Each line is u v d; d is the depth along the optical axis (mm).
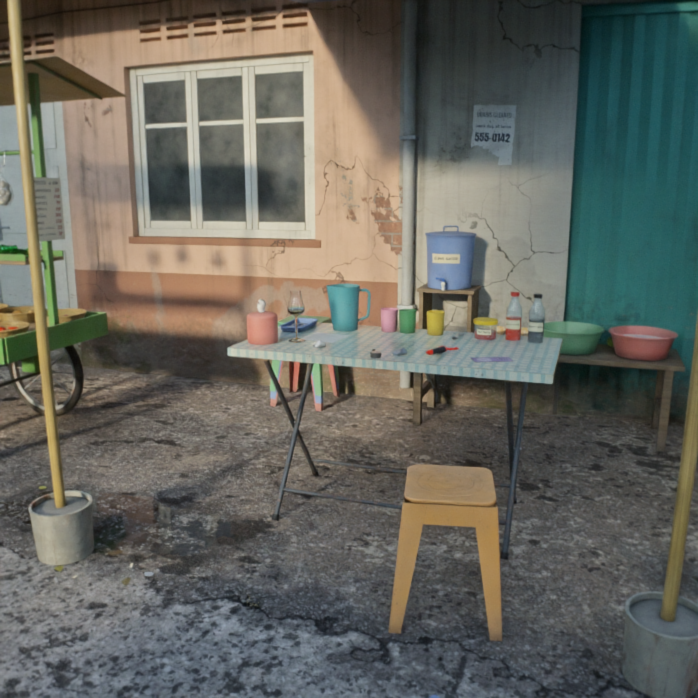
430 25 3882
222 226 4685
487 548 1991
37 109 3173
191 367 4923
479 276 4094
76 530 2443
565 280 3931
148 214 4865
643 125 3688
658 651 1745
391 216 4198
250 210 4589
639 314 3900
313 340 2760
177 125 4644
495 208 3979
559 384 4150
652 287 3846
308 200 4435
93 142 4812
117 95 3560
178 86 4591
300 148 4393
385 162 4140
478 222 4029
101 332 3701
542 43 3704
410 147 3999
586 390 4020
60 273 5240
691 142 3616
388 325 2904
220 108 4522
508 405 2442
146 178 4809
